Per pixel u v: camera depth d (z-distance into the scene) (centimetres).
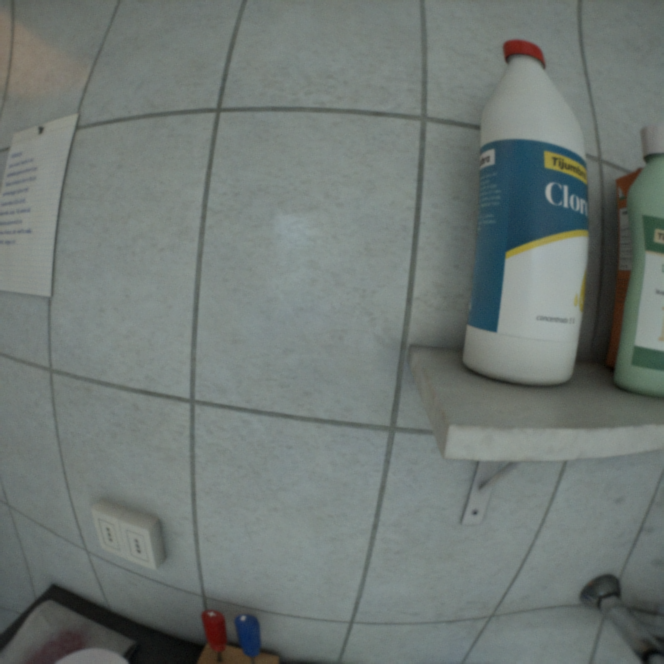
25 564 53.3
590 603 39.3
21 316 45.6
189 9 38.8
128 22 39.8
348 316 40.7
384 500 42.3
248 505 44.2
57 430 46.8
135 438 45.0
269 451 43.1
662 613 39.8
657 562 39.1
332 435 42.1
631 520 39.0
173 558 46.6
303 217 40.2
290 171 39.9
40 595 53.9
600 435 17.7
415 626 44.1
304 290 40.9
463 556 42.1
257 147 40.0
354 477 42.4
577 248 24.8
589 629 41.4
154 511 45.9
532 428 18.2
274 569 44.9
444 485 41.4
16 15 41.5
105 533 43.8
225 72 39.5
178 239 41.8
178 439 44.2
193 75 39.8
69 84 41.6
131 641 44.7
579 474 39.5
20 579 54.2
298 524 43.7
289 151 39.7
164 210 41.7
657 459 37.8
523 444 18.2
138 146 41.3
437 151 38.0
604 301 37.4
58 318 44.7
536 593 41.7
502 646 43.3
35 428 47.3
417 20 36.3
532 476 40.2
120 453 45.5
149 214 41.9
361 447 41.9
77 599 50.9
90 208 42.7
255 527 44.4
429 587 43.0
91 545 48.8
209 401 43.3
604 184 35.9
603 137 35.1
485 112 27.5
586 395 24.3
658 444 17.2
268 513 44.0
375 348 40.7
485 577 42.1
